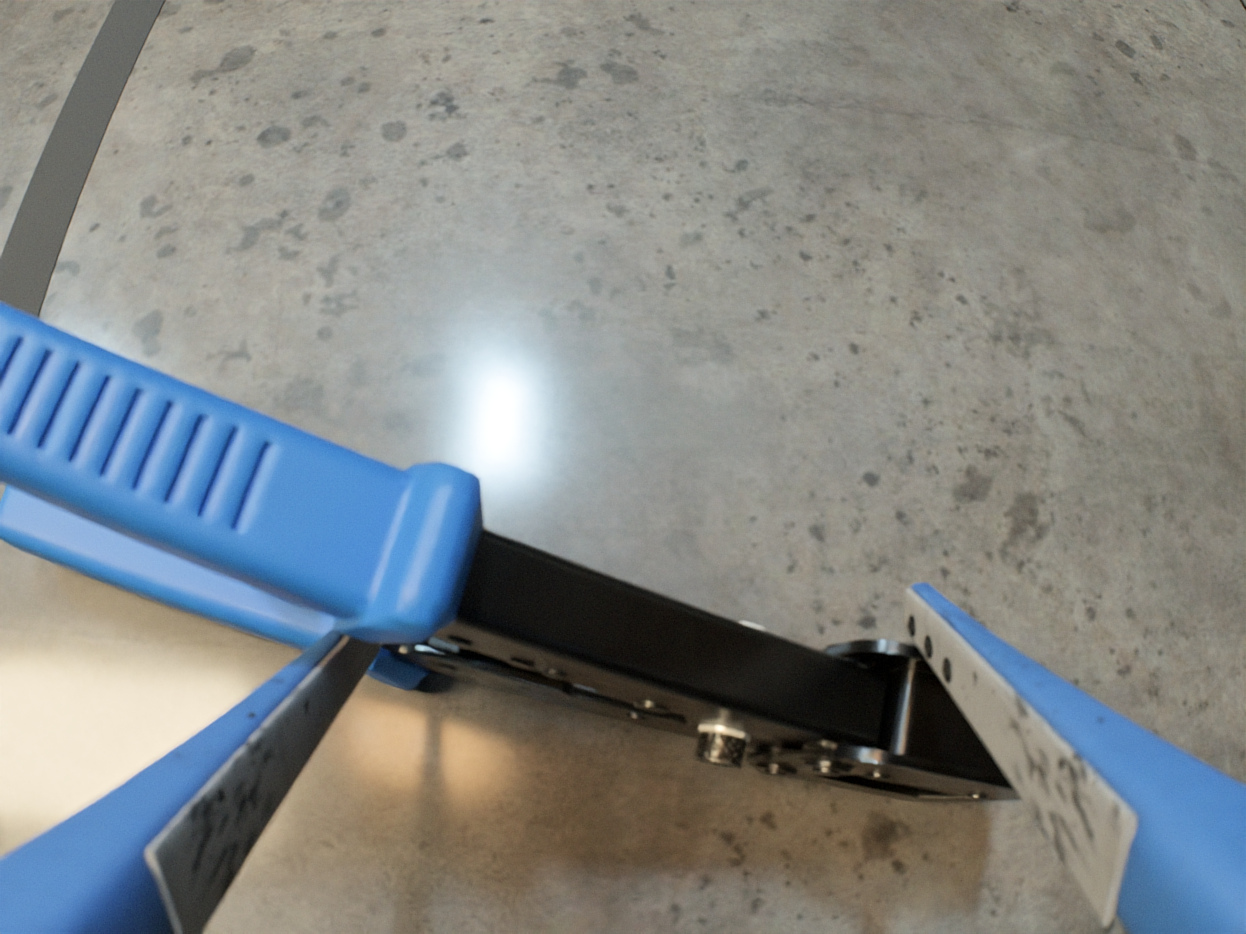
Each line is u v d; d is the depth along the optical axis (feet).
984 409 0.720
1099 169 0.847
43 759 0.554
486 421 0.683
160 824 0.245
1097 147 0.861
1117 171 0.850
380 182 0.765
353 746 0.583
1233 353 0.771
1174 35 0.975
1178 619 0.660
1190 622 0.659
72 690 0.576
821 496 0.679
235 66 0.817
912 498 0.684
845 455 0.693
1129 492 0.701
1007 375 0.734
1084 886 0.243
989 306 0.761
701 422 0.695
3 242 0.721
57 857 0.213
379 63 0.824
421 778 0.579
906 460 0.696
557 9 0.869
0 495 0.627
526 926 0.547
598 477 0.672
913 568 0.662
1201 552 0.685
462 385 0.693
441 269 0.733
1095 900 0.234
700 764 0.597
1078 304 0.772
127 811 0.245
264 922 0.530
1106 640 0.649
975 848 0.583
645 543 0.655
